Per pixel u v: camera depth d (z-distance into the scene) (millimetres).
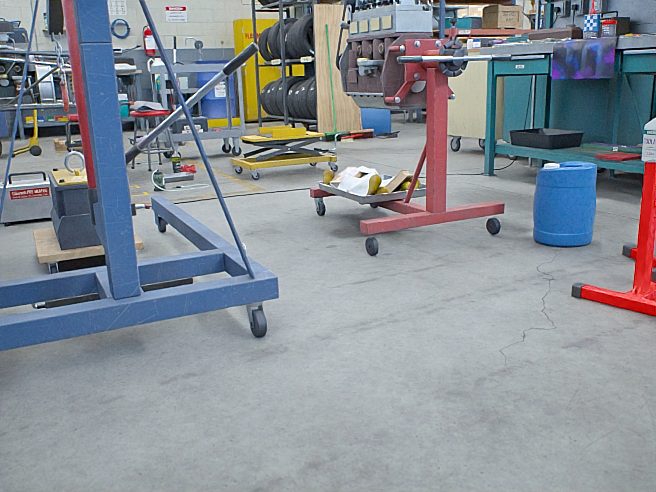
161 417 1479
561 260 2573
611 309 2041
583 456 1278
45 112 9583
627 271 2410
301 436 1383
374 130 7799
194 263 2141
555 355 1730
